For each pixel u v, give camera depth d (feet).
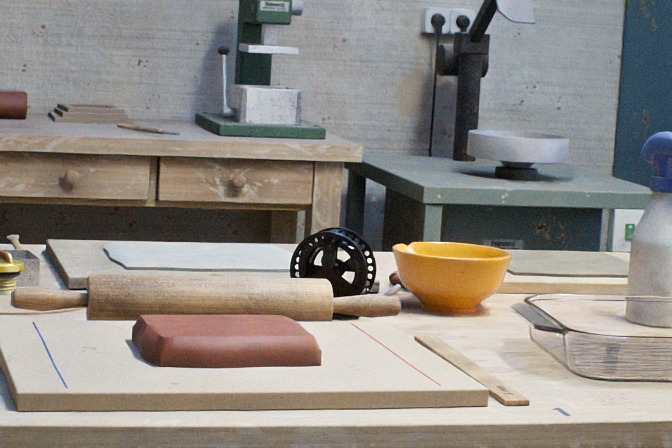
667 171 6.559
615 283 7.272
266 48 12.959
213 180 12.555
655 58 14.397
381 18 14.557
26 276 6.658
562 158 12.657
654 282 6.540
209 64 14.241
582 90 15.115
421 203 12.084
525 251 7.892
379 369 5.274
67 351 5.253
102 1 13.940
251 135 12.861
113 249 7.239
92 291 5.858
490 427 4.900
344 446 4.795
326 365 5.287
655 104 14.382
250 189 12.635
